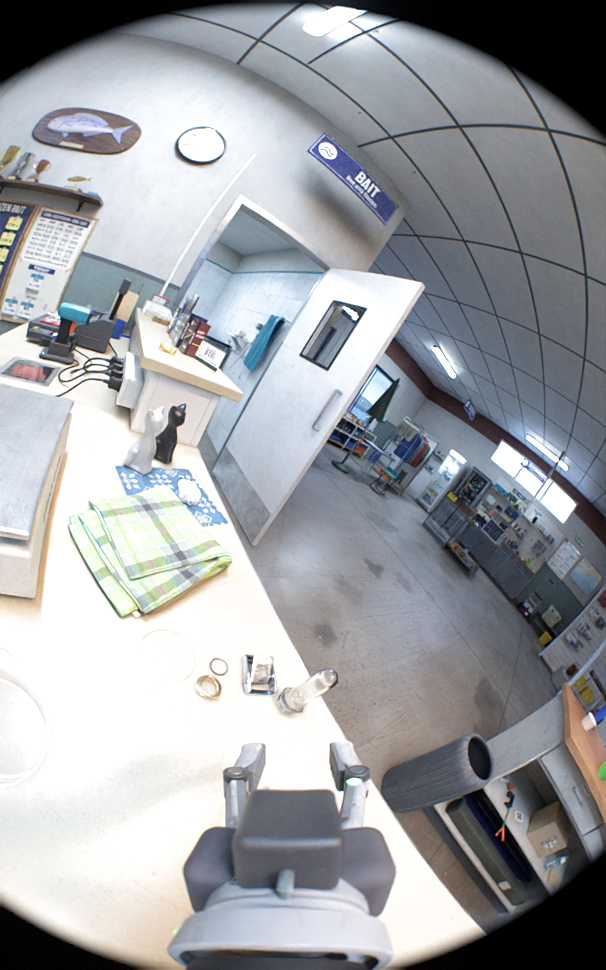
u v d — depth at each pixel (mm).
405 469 6738
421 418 8208
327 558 2469
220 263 3785
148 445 437
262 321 2829
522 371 2900
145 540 322
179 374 518
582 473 3498
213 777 161
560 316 1375
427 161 879
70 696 158
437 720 1378
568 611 3986
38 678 152
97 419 516
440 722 1369
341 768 93
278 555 2135
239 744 198
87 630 215
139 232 1175
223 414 3095
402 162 1026
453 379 5901
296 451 1831
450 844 502
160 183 986
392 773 896
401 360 6702
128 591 262
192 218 1240
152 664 227
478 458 6646
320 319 1816
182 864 80
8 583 172
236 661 278
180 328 717
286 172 1165
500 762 653
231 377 3121
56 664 172
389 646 1862
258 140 926
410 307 1303
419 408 8246
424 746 1157
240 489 2239
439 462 7585
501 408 4941
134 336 1132
